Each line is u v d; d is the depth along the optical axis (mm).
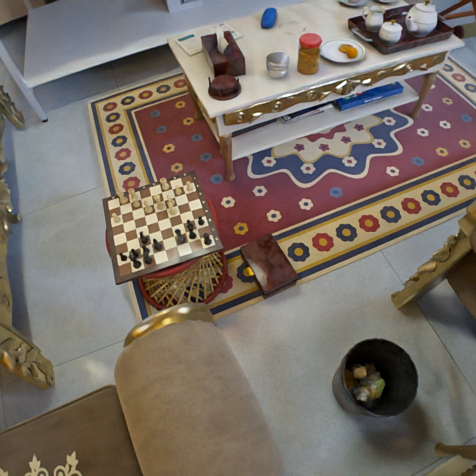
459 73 1924
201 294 1313
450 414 1032
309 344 1192
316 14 1499
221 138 1344
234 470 451
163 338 556
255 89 1226
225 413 497
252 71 1287
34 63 1898
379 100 1630
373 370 1073
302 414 1077
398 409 853
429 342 1160
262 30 1447
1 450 642
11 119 1840
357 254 1354
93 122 1894
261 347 1199
